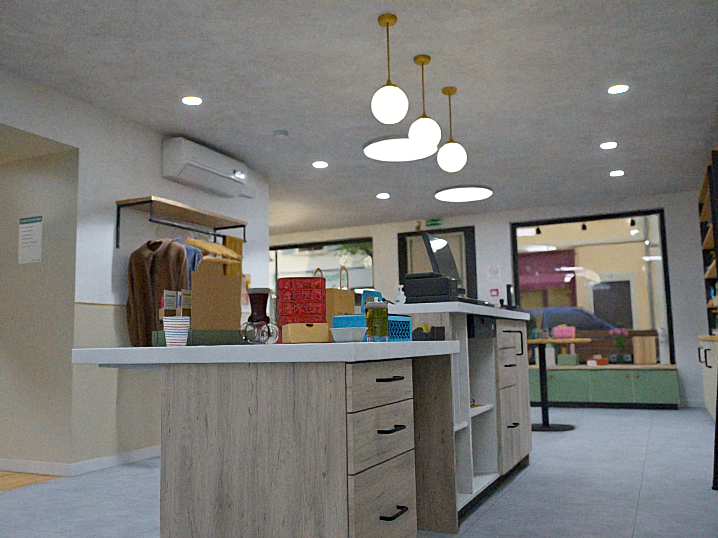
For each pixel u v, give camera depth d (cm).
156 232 422.0
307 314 222.2
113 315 421.2
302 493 175.5
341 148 521.5
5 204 429.7
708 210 571.4
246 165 536.7
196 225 503.6
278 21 314.7
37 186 418.2
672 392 656.9
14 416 407.2
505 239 783.9
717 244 484.1
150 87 391.0
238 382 187.5
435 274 271.5
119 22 312.3
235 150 520.5
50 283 404.8
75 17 306.7
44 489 349.3
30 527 274.8
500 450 319.4
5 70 362.3
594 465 381.5
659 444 450.8
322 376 176.2
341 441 172.0
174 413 196.2
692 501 293.4
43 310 405.1
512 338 357.6
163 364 199.8
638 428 532.2
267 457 181.1
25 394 404.9
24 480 374.8
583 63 370.6
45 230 411.2
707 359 525.2
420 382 263.6
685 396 687.0
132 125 448.5
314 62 361.4
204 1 295.0
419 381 263.8
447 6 304.2
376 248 855.1
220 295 252.3
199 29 320.9
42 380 399.8
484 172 605.8
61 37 326.0
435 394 260.5
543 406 547.2
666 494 307.5
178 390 196.4
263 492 180.6
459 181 637.8
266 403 182.9
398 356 198.3
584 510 282.2
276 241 922.1
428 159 558.5
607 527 256.1
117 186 432.1
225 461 186.9
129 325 420.1
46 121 384.7
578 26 326.5
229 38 331.0
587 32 333.2
